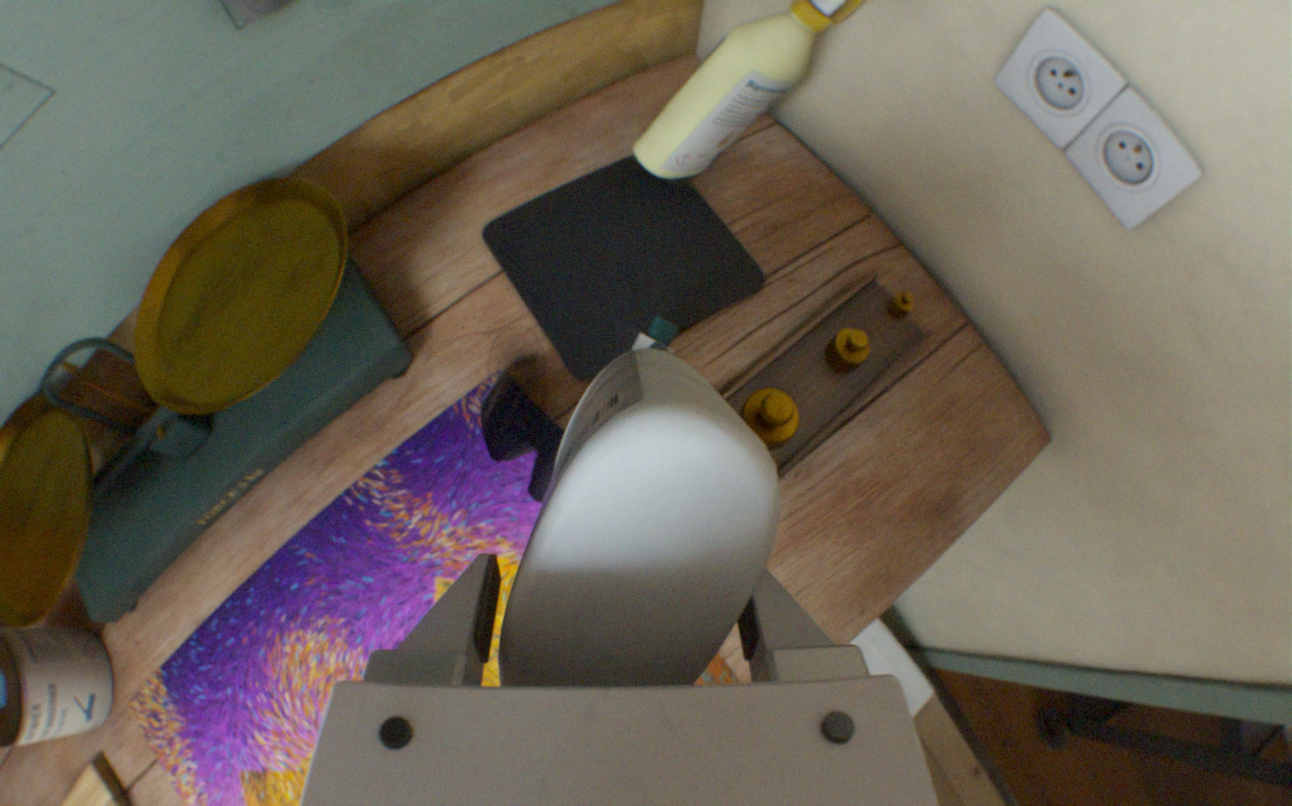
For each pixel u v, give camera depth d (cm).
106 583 36.3
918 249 49.2
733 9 42.4
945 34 29.0
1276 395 23.9
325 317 29.6
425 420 44.2
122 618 40.8
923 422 46.3
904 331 45.9
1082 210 30.8
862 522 45.1
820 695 9.9
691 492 11.8
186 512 37.4
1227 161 18.2
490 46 34.5
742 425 12.0
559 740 9.1
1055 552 58.8
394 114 37.8
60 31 11.7
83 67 14.6
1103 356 37.7
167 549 37.9
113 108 18.3
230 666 41.0
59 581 27.8
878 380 44.1
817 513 45.0
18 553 28.0
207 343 30.4
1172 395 33.2
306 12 22.4
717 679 43.1
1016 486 59.0
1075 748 131.0
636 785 8.6
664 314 45.7
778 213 47.8
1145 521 43.0
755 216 47.7
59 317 26.1
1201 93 16.7
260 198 30.7
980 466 46.3
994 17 24.7
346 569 42.4
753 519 12.1
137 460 37.5
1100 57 20.4
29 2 8.8
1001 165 34.3
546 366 45.1
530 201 46.3
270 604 41.8
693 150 40.8
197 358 30.2
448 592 13.7
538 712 9.5
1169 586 43.6
